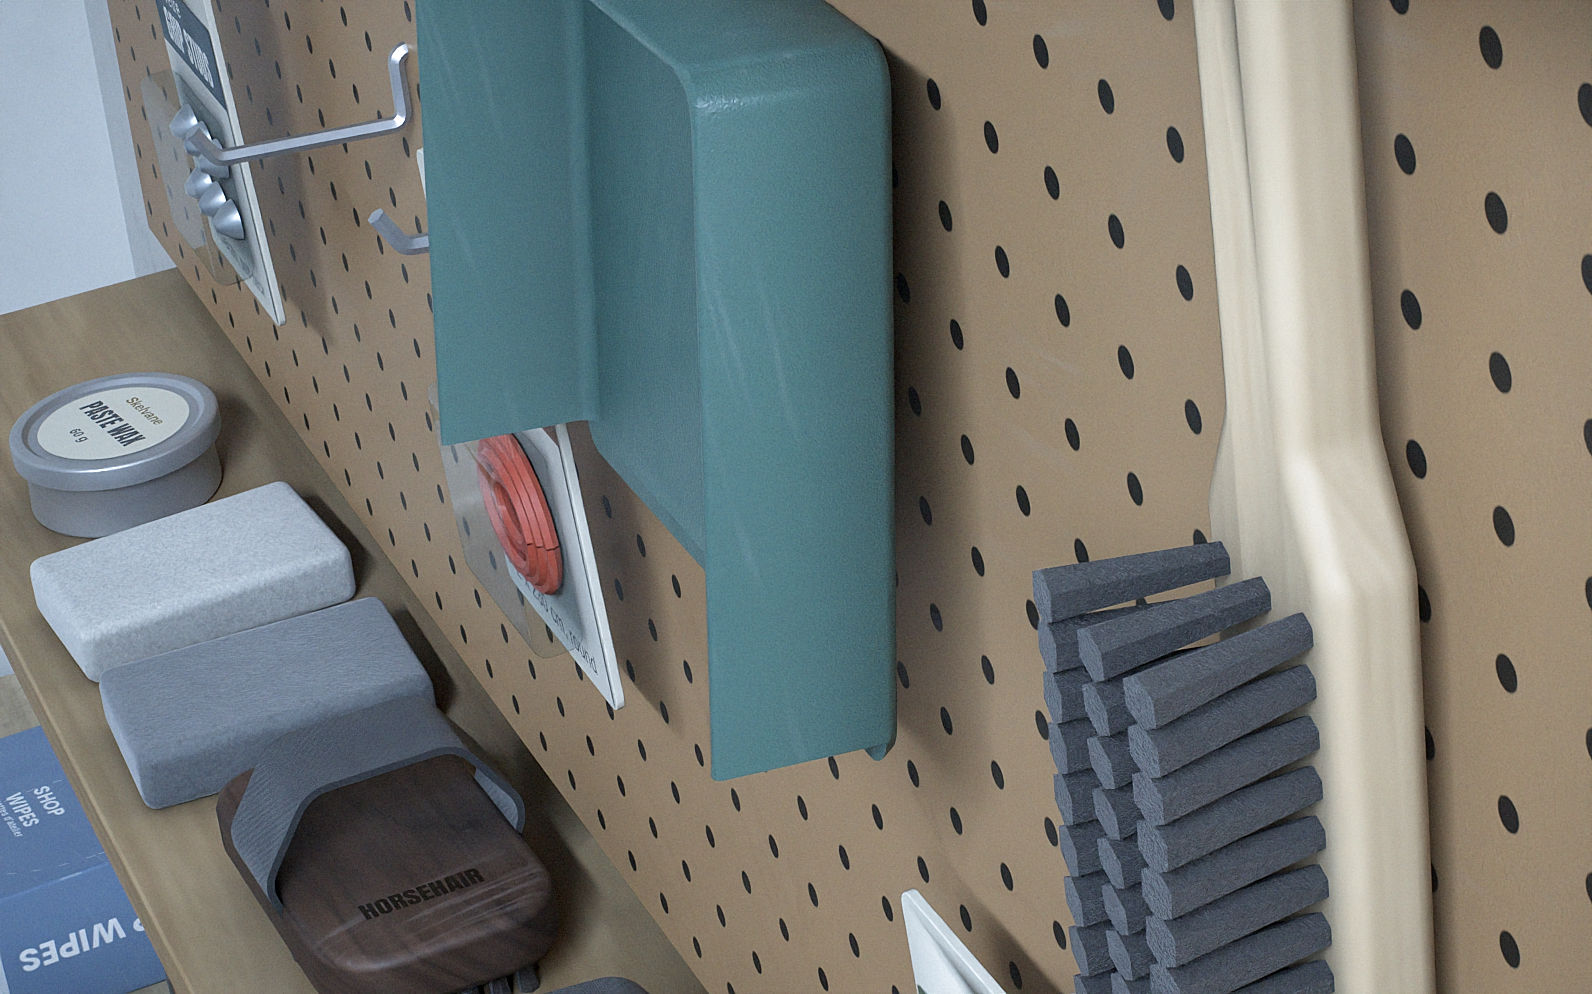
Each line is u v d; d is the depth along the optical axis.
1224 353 0.595
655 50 0.714
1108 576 0.610
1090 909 0.635
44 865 1.502
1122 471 0.715
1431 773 0.628
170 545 1.361
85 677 1.331
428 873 1.139
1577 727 0.577
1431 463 0.599
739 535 0.740
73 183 1.799
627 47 0.842
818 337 0.729
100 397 1.456
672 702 1.047
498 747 1.263
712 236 0.712
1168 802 0.590
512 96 0.871
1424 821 0.613
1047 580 0.608
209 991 1.157
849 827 0.930
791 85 0.707
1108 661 0.596
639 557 1.039
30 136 1.781
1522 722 0.593
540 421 0.907
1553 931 0.602
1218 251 0.586
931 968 0.794
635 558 1.043
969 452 0.786
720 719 0.755
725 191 0.709
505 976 1.144
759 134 0.707
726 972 1.072
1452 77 0.559
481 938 1.112
